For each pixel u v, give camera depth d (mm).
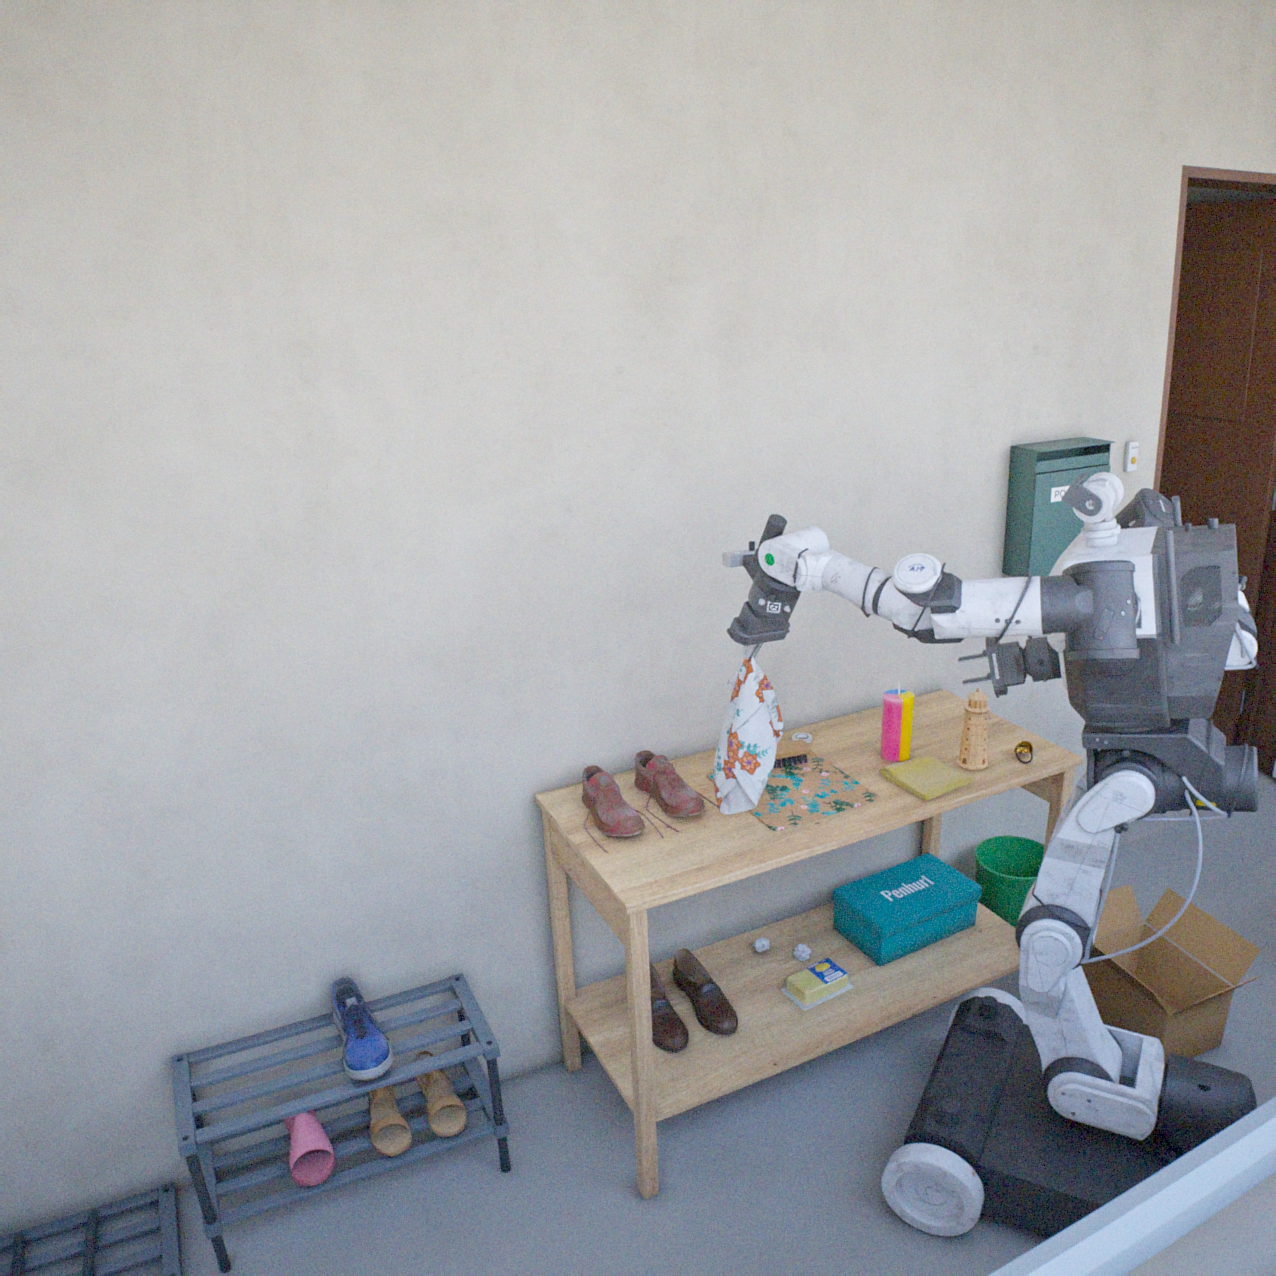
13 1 1410
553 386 1968
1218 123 2567
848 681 2510
